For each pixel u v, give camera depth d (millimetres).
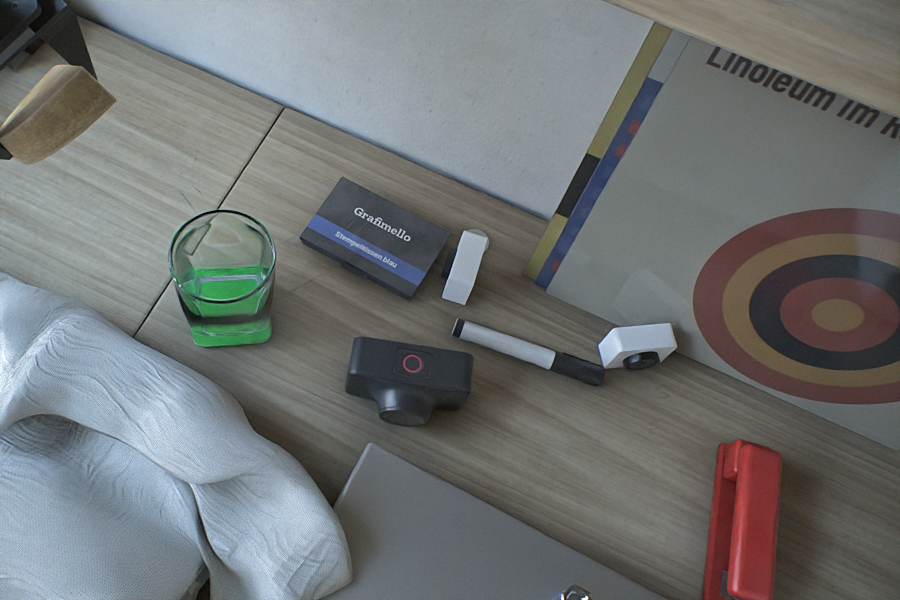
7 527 571
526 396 700
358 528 604
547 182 741
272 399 687
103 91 518
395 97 738
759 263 623
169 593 563
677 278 666
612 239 666
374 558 596
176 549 601
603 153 621
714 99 548
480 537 606
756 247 615
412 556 598
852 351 645
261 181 771
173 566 584
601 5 562
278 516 603
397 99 739
